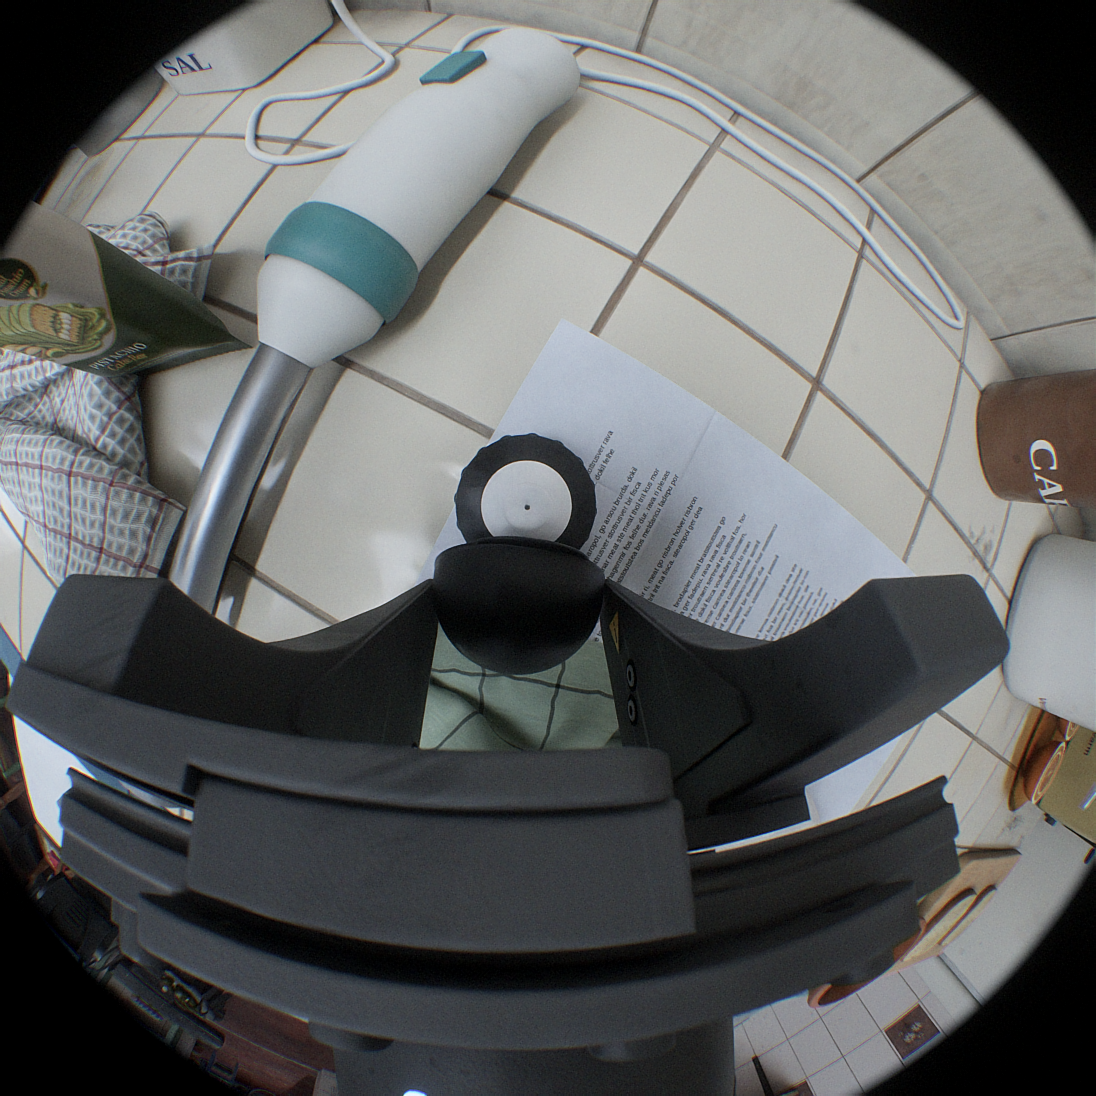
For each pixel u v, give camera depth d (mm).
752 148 155
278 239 101
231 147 134
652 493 177
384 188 104
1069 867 177
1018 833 280
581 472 153
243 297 152
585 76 142
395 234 115
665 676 85
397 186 106
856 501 186
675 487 177
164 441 157
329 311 116
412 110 96
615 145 155
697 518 179
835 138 137
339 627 83
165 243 125
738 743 57
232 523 136
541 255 162
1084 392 97
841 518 185
